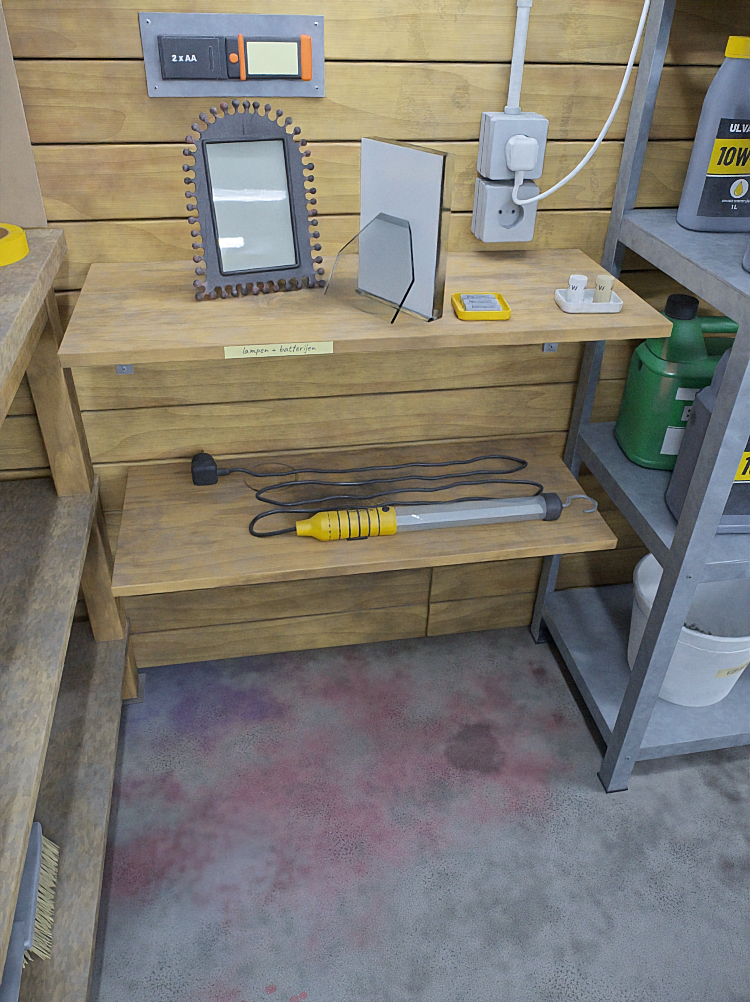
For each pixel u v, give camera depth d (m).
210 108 0.882
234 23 0.925
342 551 1.079
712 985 1.062
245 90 0.968
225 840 1.221
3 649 0.911
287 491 1.196
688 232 1.040
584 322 0.924
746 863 1.210
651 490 1.171
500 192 1.043
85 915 0.963
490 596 1.570
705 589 1.410
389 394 1.260
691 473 1.050
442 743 1.384
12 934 0.876
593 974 1.071
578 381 1.316
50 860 1.009
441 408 1.290
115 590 1.009
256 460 1.267
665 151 1.109
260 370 1.194
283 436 1.267
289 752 1.360
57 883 0.995
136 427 1.211
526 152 0.993
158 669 1.510
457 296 0.963
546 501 1.126
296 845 1.217
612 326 0.917
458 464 1.274
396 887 1.166
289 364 1.197
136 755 1.346
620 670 1.392
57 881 0.997
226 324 0.890
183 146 0.995
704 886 1.178
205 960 1.073
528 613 1.612
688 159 1.122
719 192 1.008
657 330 0.930
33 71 0.920
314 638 1.545
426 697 1.470
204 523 1.124
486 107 1.034
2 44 0.891
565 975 1.069
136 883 1.160
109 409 1.193
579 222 1.149
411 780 1.320
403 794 1.297
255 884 1.164
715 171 0.994
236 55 0.923
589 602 1.538
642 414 1.178
